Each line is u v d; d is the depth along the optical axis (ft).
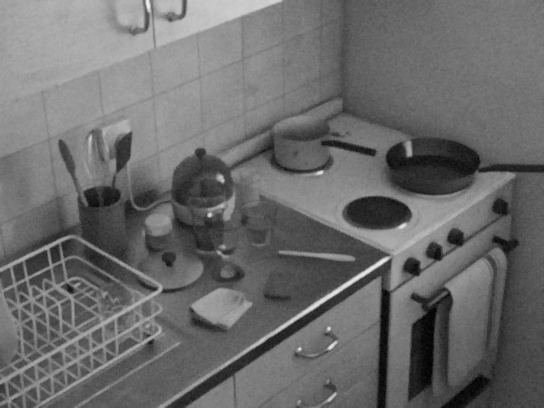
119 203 7.638
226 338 6.933
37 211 7.743
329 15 9.466
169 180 8.628
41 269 7.683
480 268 8.419
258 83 9.066
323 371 7.736
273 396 7.371
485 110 8.922
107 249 7.733
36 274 7.223
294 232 8.056
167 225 7.836
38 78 6.114
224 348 6.843
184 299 7.322
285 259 7.734
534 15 8.262
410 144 9.001
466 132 9.150
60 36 6.129
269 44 9.002
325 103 9.732
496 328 8.904
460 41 8.838
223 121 8.900
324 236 7.998
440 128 9.335
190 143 8.693
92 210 7.562
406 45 9.255
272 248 7.866
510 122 8.791
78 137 7.791
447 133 9.301
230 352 6.806
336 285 7.430
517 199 9.039
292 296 7.329
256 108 9.157
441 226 8.155
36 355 6.850
